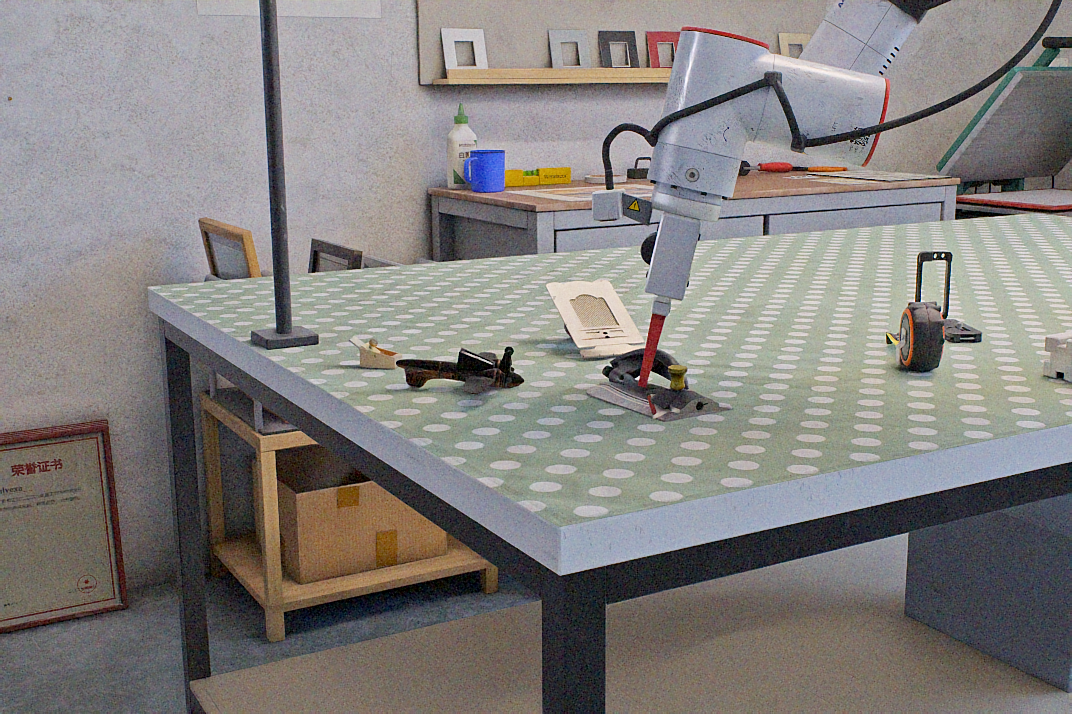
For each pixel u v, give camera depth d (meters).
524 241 2.746
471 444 1.018
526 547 0.871
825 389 1.189
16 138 2.581
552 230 2.630
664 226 1.099
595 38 3.194
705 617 2.130
